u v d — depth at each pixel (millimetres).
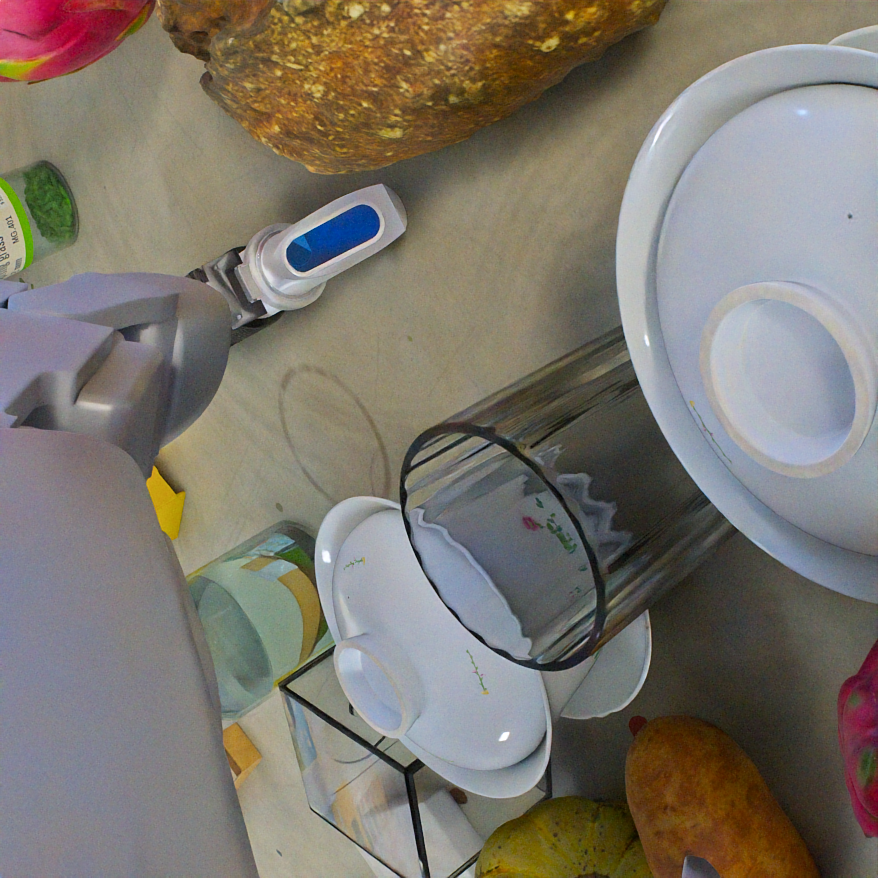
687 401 224
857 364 168
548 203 332
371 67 257
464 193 357
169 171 484
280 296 413
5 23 339
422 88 260
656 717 417
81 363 110
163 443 155
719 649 373
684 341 213
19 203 547
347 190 401
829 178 170
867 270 170
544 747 342
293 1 242
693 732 364
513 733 342
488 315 379
